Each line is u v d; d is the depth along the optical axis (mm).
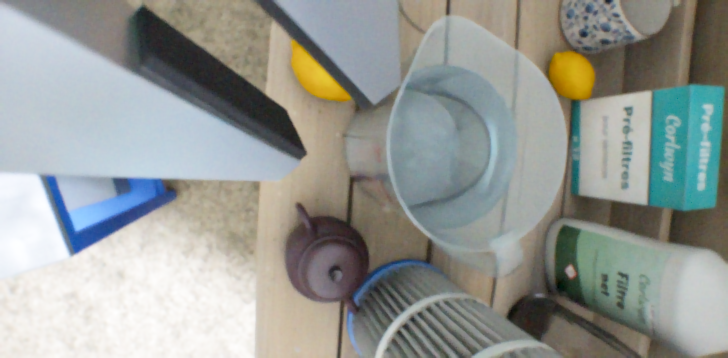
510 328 258
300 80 338
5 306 988
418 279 364
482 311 282
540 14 427
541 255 458
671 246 314
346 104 379
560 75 403
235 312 1165
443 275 408
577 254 400
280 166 63
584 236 396
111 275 1059
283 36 357
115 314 1070
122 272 1066
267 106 62
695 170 315
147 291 1090
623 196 381
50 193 441
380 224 399
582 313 489
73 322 1040
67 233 457
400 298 327
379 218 398
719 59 390
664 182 334
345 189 387
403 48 388
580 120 436
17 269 429
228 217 1134
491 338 240
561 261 425
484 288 440
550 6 429
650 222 428
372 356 315
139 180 924
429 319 286
